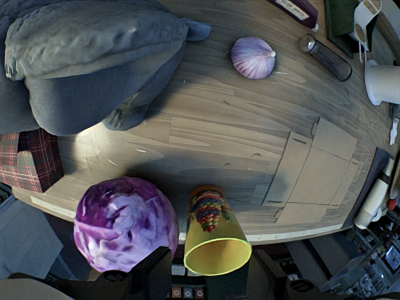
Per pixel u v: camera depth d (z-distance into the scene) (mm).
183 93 213
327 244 975
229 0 158
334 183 290
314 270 956
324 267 930
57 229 1463
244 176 266
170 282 79
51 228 1431
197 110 223
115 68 75
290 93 217
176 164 251
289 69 203
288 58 196
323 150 256
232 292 1256
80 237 137
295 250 1300
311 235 357
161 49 51
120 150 237
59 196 263
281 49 190
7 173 163
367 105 223
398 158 296
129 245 138
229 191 275
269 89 215
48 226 1384
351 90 212
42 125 61
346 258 720
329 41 176
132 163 246
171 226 183
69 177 249
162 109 219
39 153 174
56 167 220
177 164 251
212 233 156
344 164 273
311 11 122
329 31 158
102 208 147
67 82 53
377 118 235
